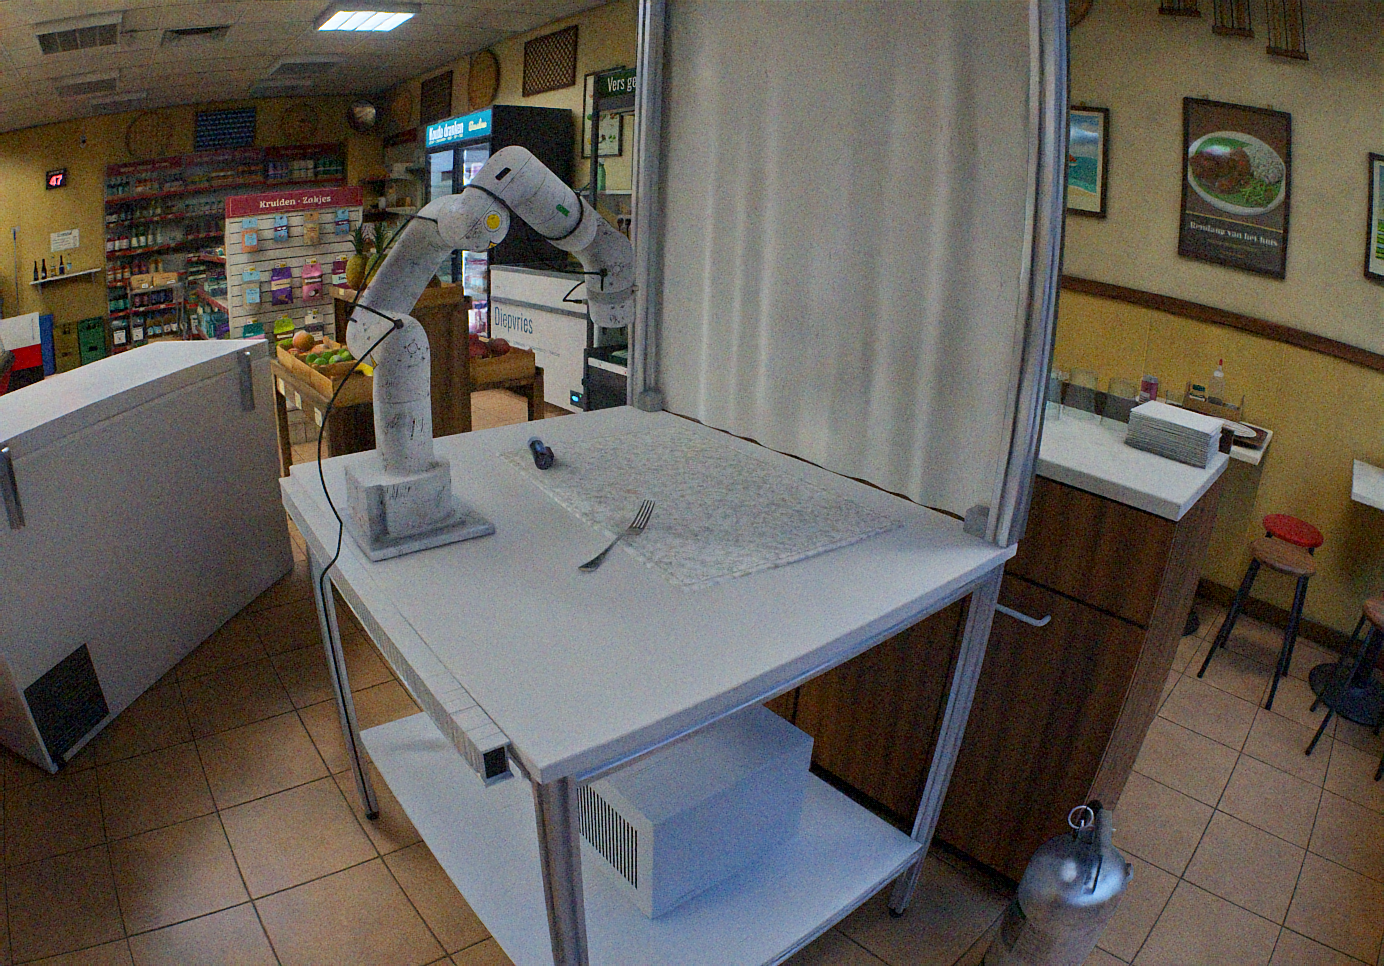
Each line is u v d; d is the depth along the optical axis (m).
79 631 1.588
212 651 2.106
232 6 3.651
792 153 1.287
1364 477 1.815
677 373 1.661
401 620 0.835
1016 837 1.307
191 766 1.606
